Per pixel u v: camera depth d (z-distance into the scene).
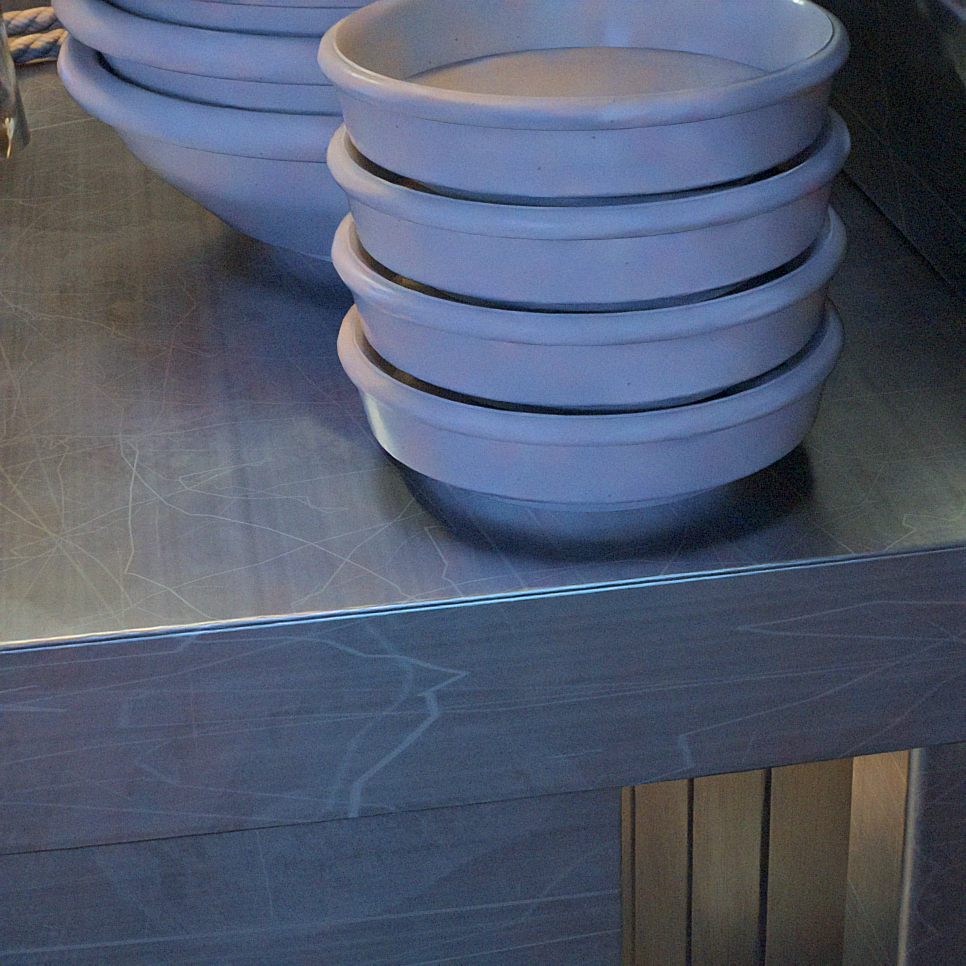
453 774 0.390
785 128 0.375
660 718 0.392
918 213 0.500
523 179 0.366
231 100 0.467
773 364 0.393
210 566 0.388
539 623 0.381
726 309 0.376
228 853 0.457
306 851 0.459
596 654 0.385
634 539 0.392
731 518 0.397
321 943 0.469
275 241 0.502
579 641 0.383
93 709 0.374
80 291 0.504
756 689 0.393
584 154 0.362
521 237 0.367
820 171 0.381
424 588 0.379
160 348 0.473
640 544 0.390
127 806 0.383
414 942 0.473
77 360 0.469
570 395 0.382
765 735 0.397
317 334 0.477
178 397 0.451
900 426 0.428
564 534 0.394
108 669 0.372
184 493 0.413
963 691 0.400
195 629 0.371
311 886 0.463
